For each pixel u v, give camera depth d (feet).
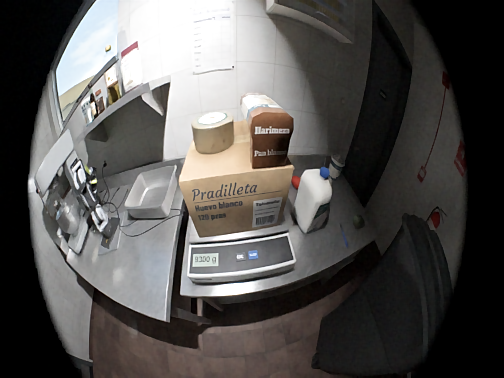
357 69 1.585
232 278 1.377
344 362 1.054
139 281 1.177
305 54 1.574
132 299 0.993
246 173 1.084
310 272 1.536
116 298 0.891
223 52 1.488
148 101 1.297
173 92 1.679
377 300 1.068
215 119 1.209
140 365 1.440
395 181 3.011
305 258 1.670
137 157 2.133
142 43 0.988
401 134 2.351
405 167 2.371
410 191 2.153
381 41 1.062
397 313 0.505
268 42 1.468
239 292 1.415
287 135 0.969
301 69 1.740
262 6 1.093
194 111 1.960
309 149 2.734
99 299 2.060
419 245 0.495
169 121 1.942
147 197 2.127
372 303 1.166
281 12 1.061
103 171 1.968
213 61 1.544
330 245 1.760
